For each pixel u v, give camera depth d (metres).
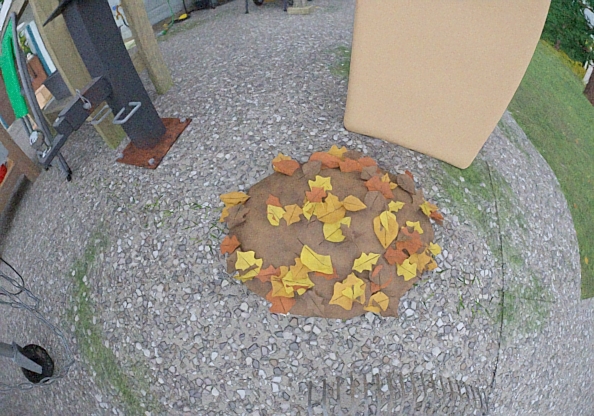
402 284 0.436
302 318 0.433
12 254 0.498
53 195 0.646
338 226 0.443
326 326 0.423
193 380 0.367
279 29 1.229
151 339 0.406
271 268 0.432
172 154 0.674
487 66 0.325
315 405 0.344
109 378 0.342
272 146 0.659
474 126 0.465
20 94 0.309
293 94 0.792
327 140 0.663
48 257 0.501
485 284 0.430
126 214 0.571
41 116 0.448
